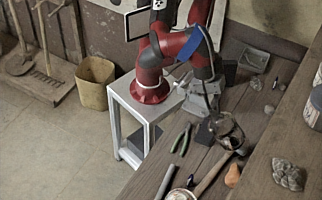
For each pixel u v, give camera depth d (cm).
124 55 297.1
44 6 306.8
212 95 198.6
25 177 276.7
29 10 319.6
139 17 189.2
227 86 211.7
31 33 339.1
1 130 299.7
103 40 298.0
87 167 281.8
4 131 299.2
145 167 182.5
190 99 201.7
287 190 109.0
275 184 110.1
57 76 327.4
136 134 268.0
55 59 338.8
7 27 351.6
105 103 305.5
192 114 200.6
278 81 214.2
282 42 222.4
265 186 109.7
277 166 111.7
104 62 304.2
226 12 228.0
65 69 332.1
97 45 305.3
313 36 210.7
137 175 180.0
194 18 190.0
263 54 224.0
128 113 310.3
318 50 141.2
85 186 273.1
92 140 295.3
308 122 120.8
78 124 303.7
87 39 306.6
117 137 264.2
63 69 332.1
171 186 176.9
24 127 301.6
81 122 304.8
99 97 298.1
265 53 223.0
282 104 126.7
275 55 225.7
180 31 148.3
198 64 148.7
